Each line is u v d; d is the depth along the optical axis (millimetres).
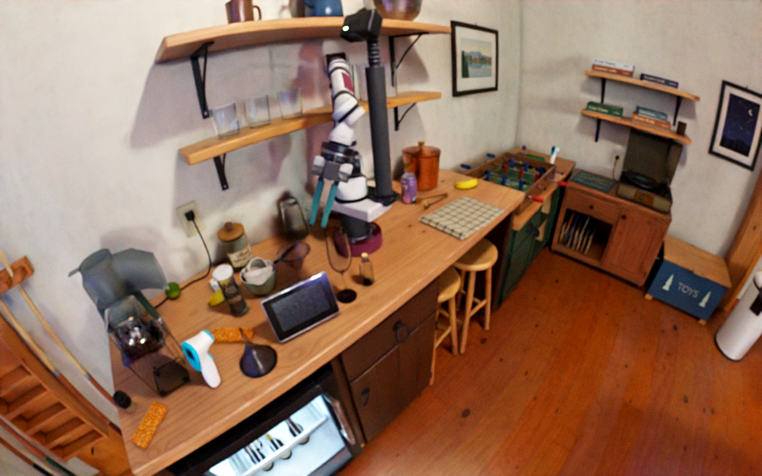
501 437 1170
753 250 1065
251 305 821
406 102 1129
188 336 719
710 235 1430
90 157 597
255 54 840
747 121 923
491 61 1798
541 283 2048
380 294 828
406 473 1087
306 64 980
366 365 861
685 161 1445
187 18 640
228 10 625
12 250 464
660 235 1498
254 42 778
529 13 1856
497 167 1986
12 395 457
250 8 645
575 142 2115
